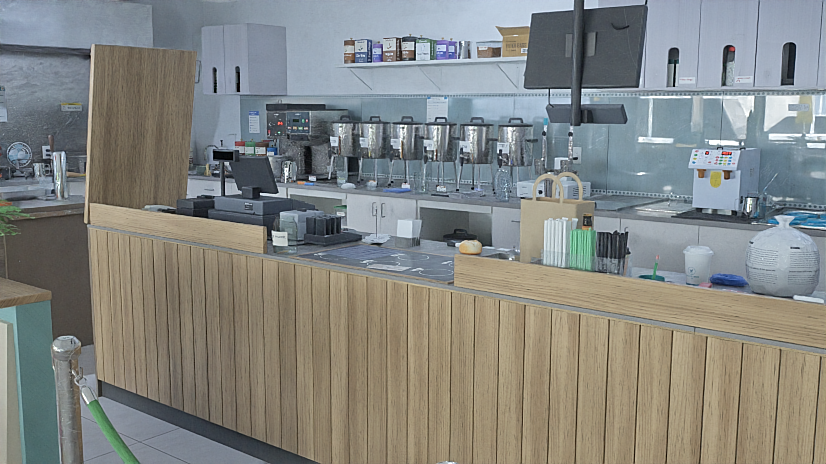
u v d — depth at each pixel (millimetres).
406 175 6991
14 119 7248
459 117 6585
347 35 7250
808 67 4538
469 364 2782
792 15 4560
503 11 6240
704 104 5365
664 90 5114
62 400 2000
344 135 6660
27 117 7335
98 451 3652
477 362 2760
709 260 2660
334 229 3612
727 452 2261
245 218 3874
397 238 3573
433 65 6539
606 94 5782
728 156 4593
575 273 2500
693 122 5423
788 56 4723
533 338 2612
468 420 2811
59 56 7511
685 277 2953
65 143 7631
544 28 2586
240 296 3504
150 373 3998
